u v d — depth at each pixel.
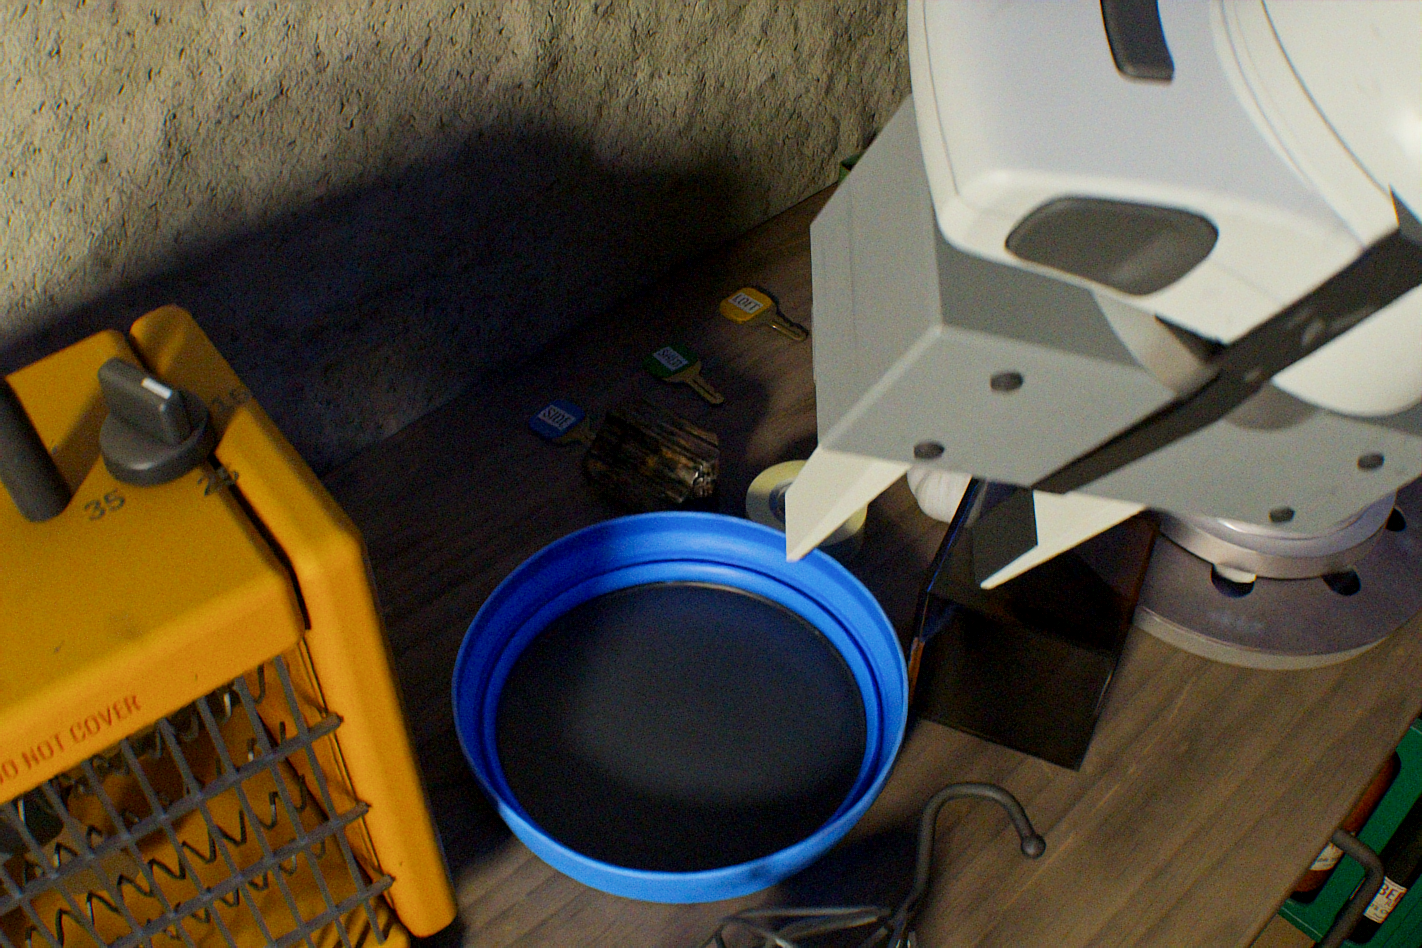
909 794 0.555
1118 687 0.592
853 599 0.599
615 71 0.685
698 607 0.620
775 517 0.637
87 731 0.320
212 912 0.396
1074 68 0.212
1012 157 0.205
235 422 0.376
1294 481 0.304
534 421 0.704
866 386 0.273
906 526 0.660
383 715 0.391
